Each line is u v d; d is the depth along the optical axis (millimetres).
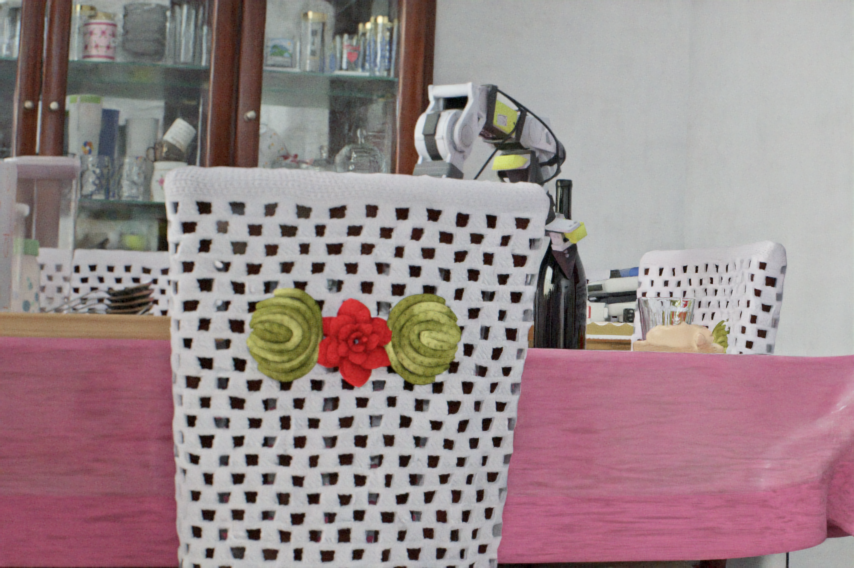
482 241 2114
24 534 2047
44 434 2056
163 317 2125
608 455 2370
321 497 2040
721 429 2434
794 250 4634
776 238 4719
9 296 2235
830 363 2487
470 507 2138
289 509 2028
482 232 2110
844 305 4413
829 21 4489
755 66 4833
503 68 4955
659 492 2399
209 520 2040
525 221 2153
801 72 4612
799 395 2481
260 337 1981
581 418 2348
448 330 2077
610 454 2371
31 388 2041
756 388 2446
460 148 2799
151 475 2115
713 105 5050
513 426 2181
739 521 2445
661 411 2394
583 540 2356
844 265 4415
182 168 1975
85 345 2060
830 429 2497
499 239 2120
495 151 2915
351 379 2033
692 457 2418
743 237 4881
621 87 5107
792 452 2480
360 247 2038
